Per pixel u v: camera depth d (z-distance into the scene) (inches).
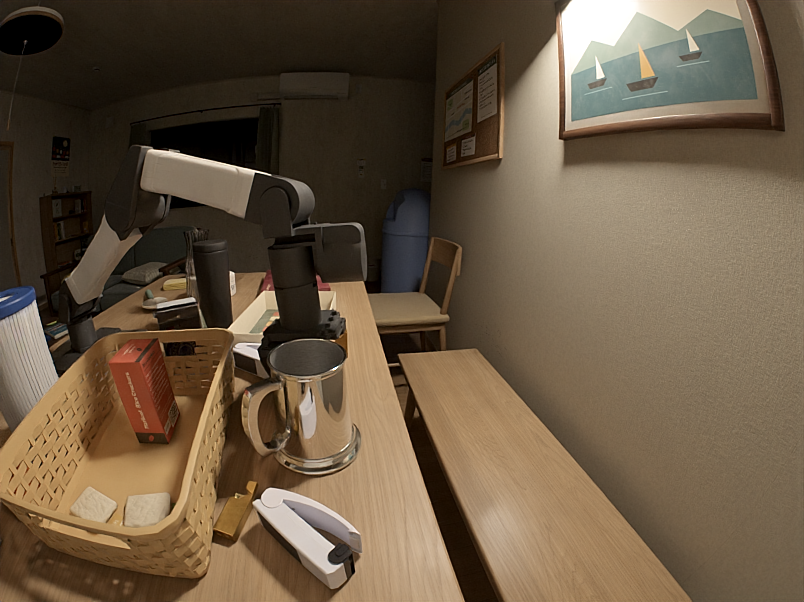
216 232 137.55
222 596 5.76
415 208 84.20
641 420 20.42
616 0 16.19
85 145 102.73
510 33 36.05
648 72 16.27
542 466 25.09
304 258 14.30
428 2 65.99
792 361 8.00
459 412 33.59
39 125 64.21
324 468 11.75
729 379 12.78
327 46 95.66
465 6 49.16
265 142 125.78
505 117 41.69
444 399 35.97
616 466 22.26
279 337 14.82
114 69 70.85
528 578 14.62
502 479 24.02
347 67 117.63
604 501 19.91
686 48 11.87
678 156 16.30
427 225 85.79
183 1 48.89
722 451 12.12
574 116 26.60
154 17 50.80
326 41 91.40
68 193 89.30
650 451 18.80
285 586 6.72
